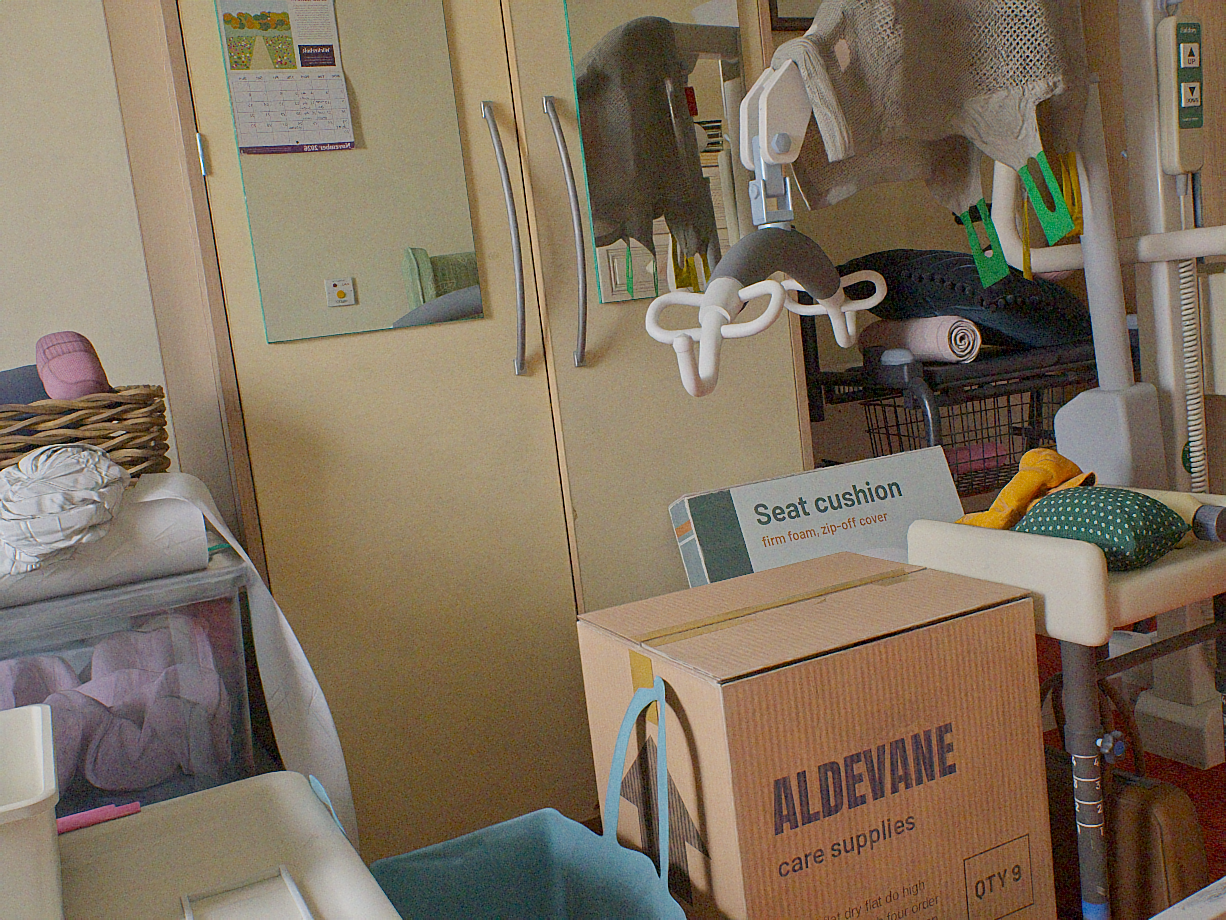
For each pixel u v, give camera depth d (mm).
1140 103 1496
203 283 1405
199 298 1449
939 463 1788
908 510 1744
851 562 1426
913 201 2565
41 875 795
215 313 1403
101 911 890
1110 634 1190
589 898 1249
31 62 1790
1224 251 1398
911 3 1288
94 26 1826
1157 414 1497
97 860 982
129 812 1060
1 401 1259
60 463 1123
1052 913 1255
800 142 1241
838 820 1124
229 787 1101
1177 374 1522
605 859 1223
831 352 2490
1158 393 1541
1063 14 1401
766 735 1082
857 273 1417
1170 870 1291
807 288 1392
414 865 1240
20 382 1279
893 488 1747
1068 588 1199
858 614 1201
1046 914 1251
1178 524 1239
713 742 1086
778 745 1089
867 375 1973
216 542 1665
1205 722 1545
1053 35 1332
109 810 1069
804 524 1679
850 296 2113
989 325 1981
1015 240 1692
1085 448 1534
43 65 1797
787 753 1094
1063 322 2008
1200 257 1529
